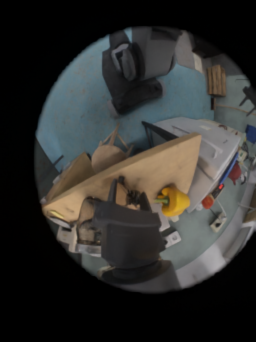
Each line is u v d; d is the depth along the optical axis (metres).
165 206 0.180
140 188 0.178
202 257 0.168
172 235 0.365
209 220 0.365
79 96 0.318
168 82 0.585
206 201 0.280
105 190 0.141
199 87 0.684
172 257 0.247
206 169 0.213
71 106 0.315
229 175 0.433
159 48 0.063
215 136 0.300
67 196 0.097
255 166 0.290
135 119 0.728
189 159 0.193
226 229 0.225
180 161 0.180
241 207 0.247
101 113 0.542
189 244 0.290
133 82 0.397
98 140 0.667
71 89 0.220
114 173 0.128
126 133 0.772
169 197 0.183
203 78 0.591
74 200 0.114
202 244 0.247
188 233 0.362
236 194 0.365
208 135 0.323
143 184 0.173
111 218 0.051
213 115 1.086
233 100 0.490
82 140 0.565
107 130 0.663
